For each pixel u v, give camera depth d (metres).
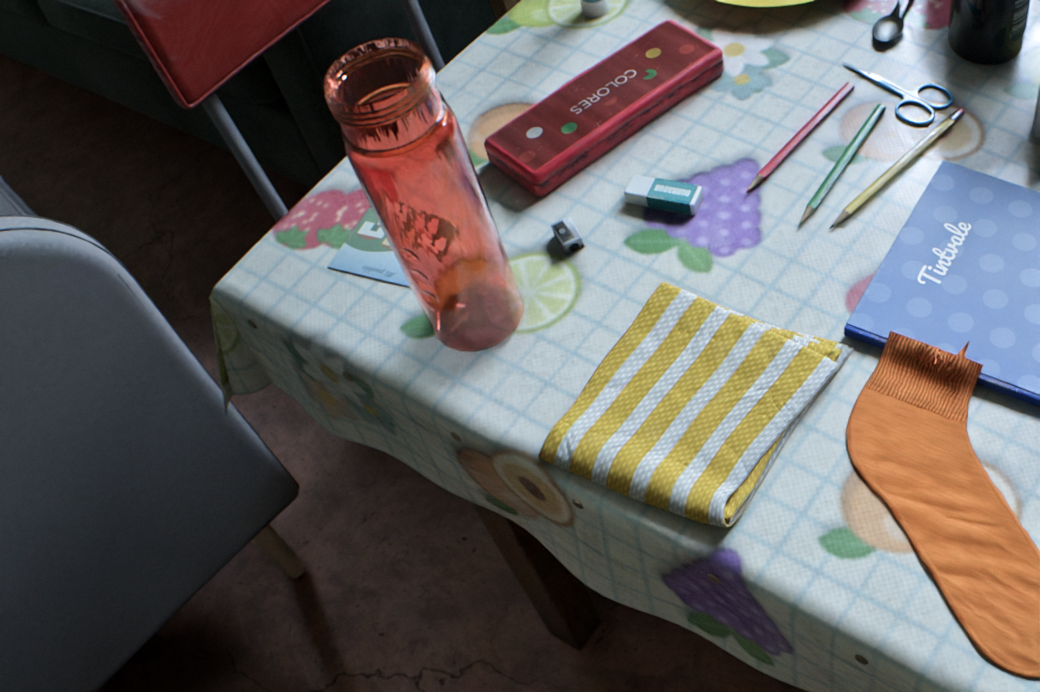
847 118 0.861
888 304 0.769
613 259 0.798
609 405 0.737
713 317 0.766
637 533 0.716
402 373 0.756
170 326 1.042
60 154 1.929
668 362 0.752
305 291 0.789
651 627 1.507
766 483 0.719
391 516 1.577
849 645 0.680
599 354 0.762
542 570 1.281
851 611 0.683
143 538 1.160
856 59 0.893
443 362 0.760
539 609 1.411
